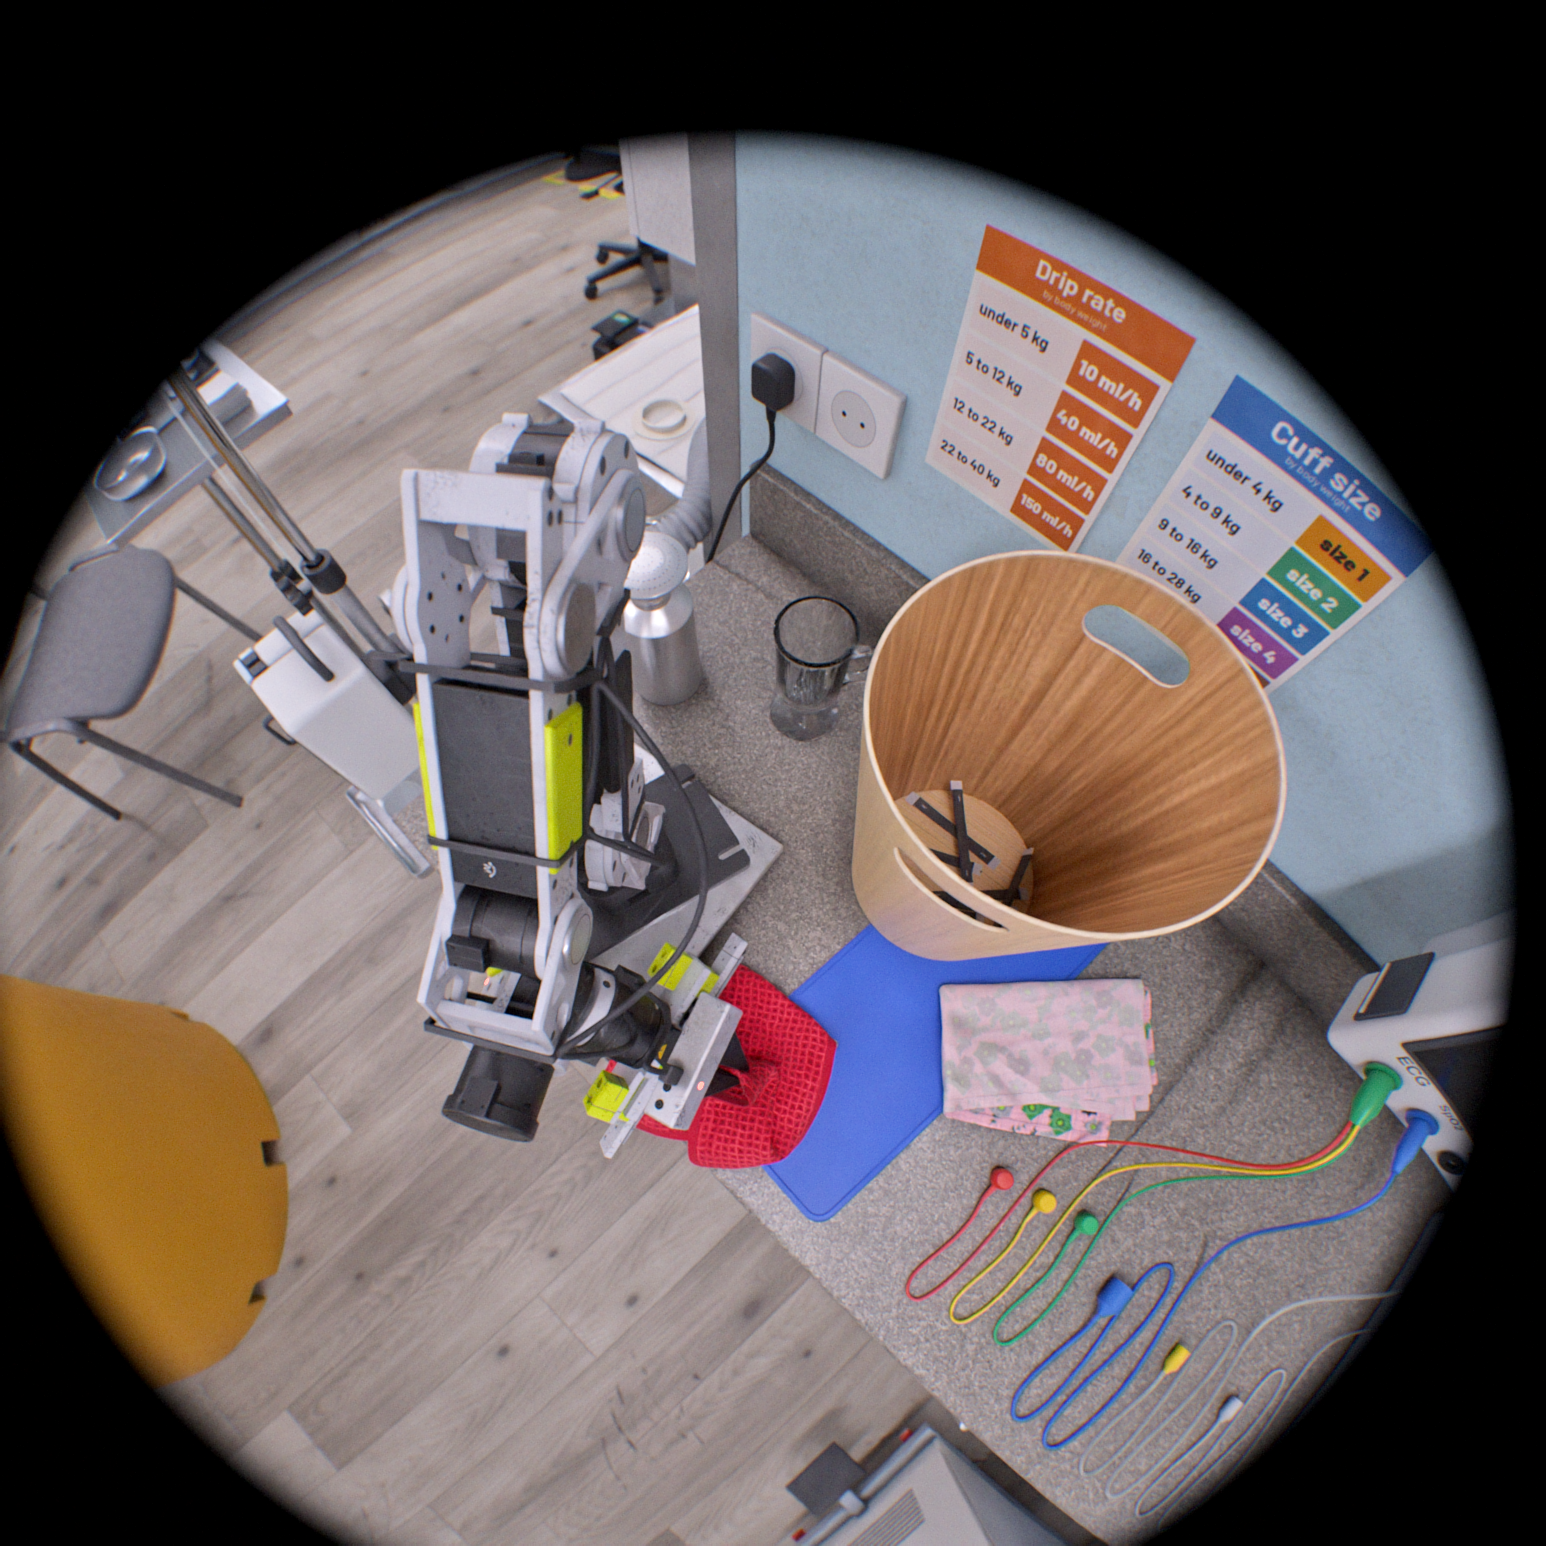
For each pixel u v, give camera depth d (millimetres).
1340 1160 577
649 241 622
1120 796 516
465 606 318
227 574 1903
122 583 1330
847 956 638
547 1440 1285
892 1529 988
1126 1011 612
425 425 2051
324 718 748
